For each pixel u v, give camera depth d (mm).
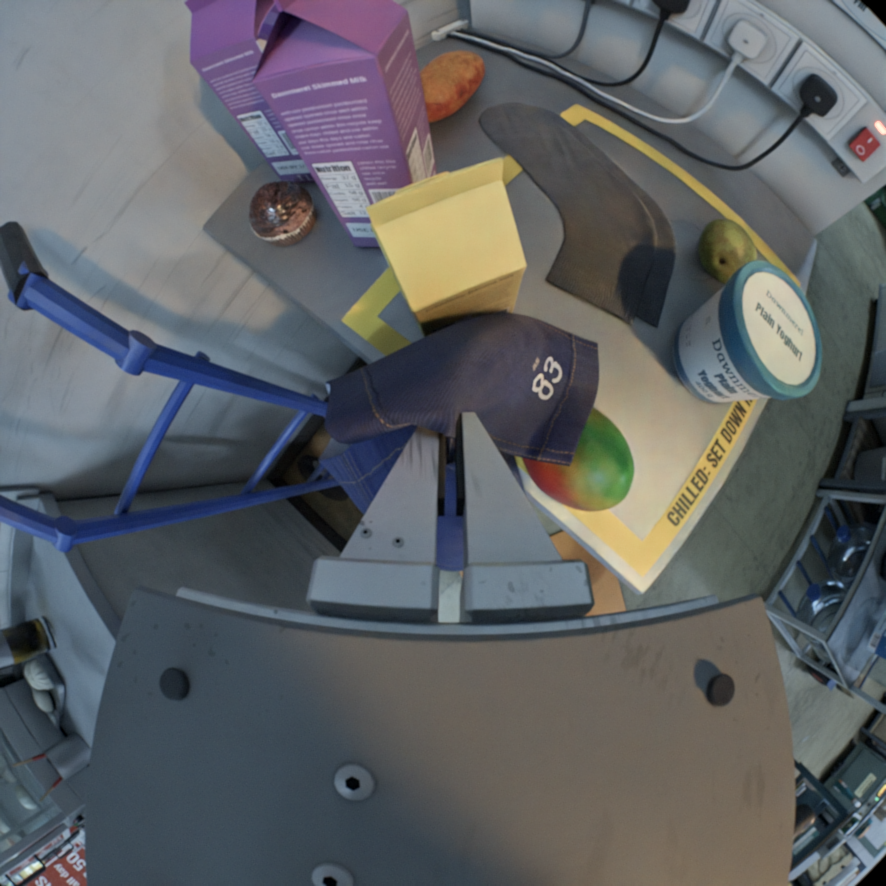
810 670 780
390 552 72
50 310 134
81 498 431
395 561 69
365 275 283
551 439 186
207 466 762
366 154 163
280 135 220
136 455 519
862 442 757
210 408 642
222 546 669
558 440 183
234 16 93
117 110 146
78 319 152
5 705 228
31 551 332
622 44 206
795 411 946
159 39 112
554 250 263
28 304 121
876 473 624
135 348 191
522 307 265
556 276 259
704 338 193
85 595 303
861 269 837
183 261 371
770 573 936
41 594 327
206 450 719
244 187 309
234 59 126
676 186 247
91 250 240
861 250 827
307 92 113
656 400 248
